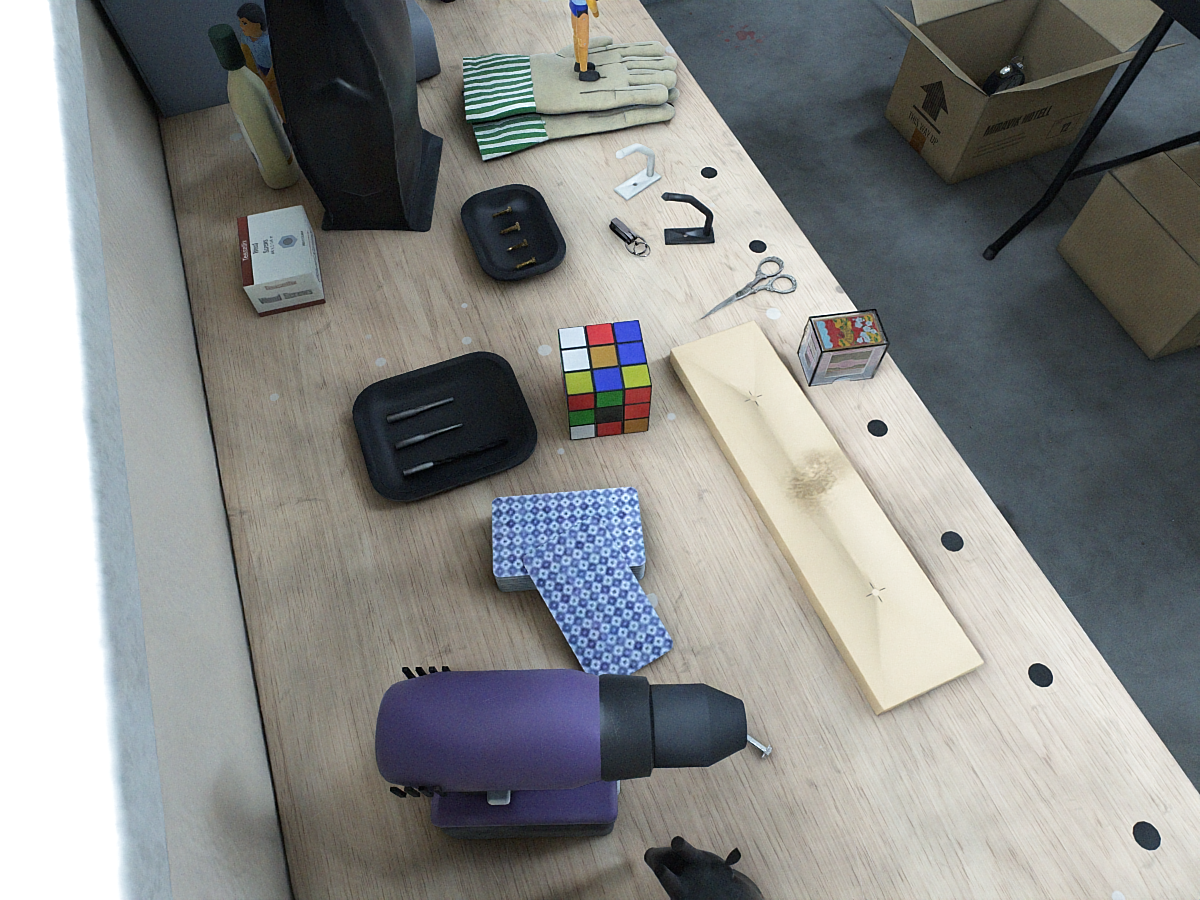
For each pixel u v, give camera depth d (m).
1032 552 1.619
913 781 0.585
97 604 0.215
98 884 0.181
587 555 0.634
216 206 0.882
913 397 0.751
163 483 0.579
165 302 0.738
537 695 0.405
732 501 0.698
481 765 0.395
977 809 0.575
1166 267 1.742
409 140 0.804
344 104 0.735
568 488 0.706
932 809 0.576
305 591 0.660
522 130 0.915
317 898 0.550
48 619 0.212
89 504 0.229
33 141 0.305
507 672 0.424
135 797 0.196
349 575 0.667
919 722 0.605
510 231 0.858
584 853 0.563
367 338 0.790
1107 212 1.845
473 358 0.757
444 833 0.570
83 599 0.215
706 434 0.732
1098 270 1.915
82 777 0.192
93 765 0.194
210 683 0.541
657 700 0.412
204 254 0.846
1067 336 1.888
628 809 0.577
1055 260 2.006
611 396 0.677
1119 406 1.790
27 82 0.323
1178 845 0.563
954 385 1.822
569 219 0.868
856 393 0.754
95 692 0.203
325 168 0.803
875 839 0.566
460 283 0.824
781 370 0.744
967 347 1.874
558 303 0.810
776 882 0.553
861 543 0.657
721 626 0.643
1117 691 0.616
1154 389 1.812
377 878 0.556
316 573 0.668
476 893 0.551
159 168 0.891
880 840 0.566
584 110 0.924
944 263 2.004
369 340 0.788
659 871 0.469
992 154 2.106
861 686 0.614
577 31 0.879
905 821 0.572
